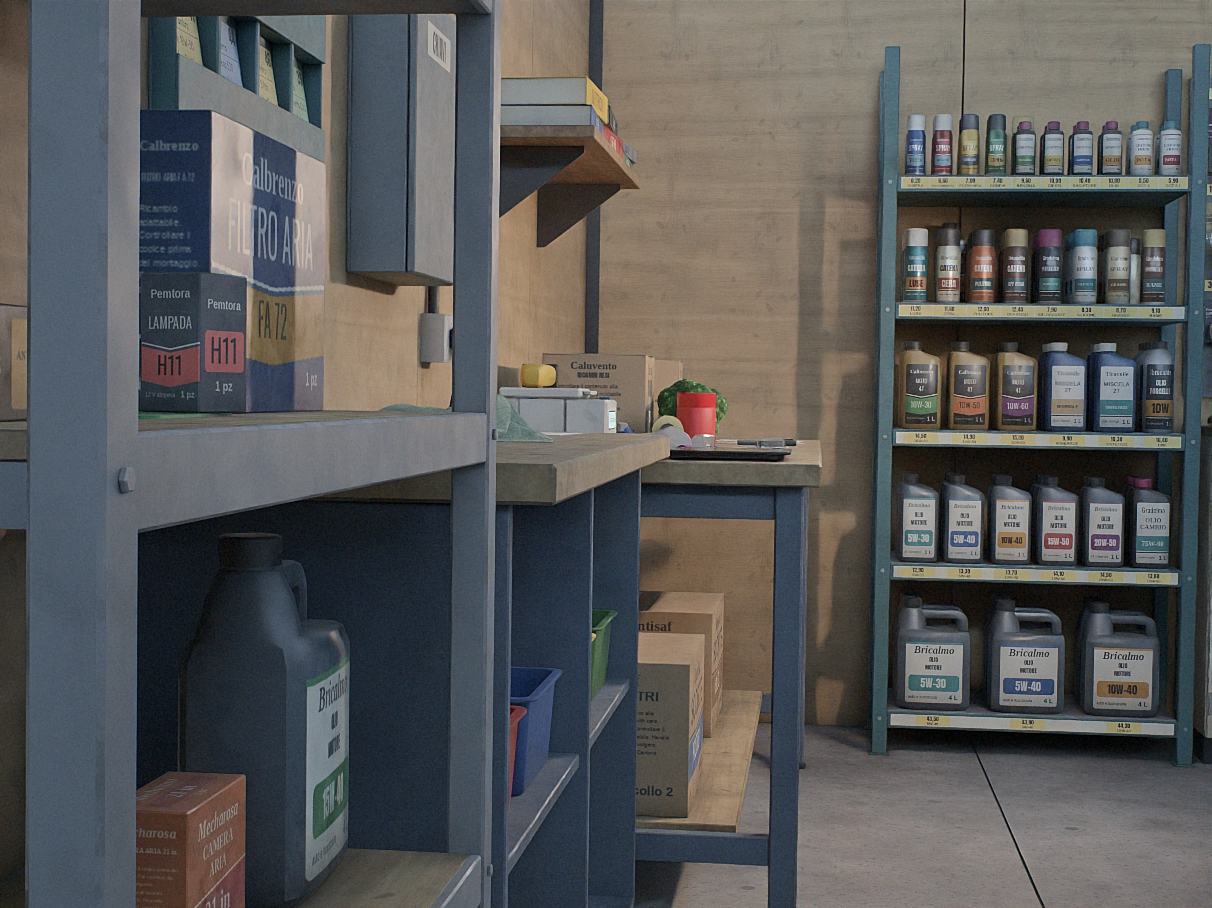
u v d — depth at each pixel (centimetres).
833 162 513.5
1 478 78.0
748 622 520.7
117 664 75.1
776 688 308.3
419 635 172.8
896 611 515.4
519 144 362.9
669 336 520.9
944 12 508.4
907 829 395.3
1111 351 469.9
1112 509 469.7
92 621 73.6
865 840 385.0
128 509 76.0
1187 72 500.8
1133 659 470.2
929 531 475.9
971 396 473.2
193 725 140.1
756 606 520.3
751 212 516.8
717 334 519.2
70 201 73.1
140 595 176.1
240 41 207.9
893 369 473.1
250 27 207.7
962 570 472.3
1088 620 475.2
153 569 175.9
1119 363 468.2
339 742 151.1
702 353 519.9
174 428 84.8
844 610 517.2
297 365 145.7
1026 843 384.4
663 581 523.4
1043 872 361.1
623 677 297.0
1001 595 490.2
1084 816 410.0
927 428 475.2
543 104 354.8
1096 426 470.7
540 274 438.7
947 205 505.1
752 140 516.1
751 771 453.5
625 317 522.3
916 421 475.2
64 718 73.8
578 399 321.4
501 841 172.5
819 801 421.2
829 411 515.9
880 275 473.3
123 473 74.8
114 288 74.0
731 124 516.7
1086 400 471.8
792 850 308.8
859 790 433.6
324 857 146.1
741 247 517.5
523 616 235.1
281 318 141.2
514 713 197.5
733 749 382.1
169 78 181.8
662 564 523.3
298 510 173.9
